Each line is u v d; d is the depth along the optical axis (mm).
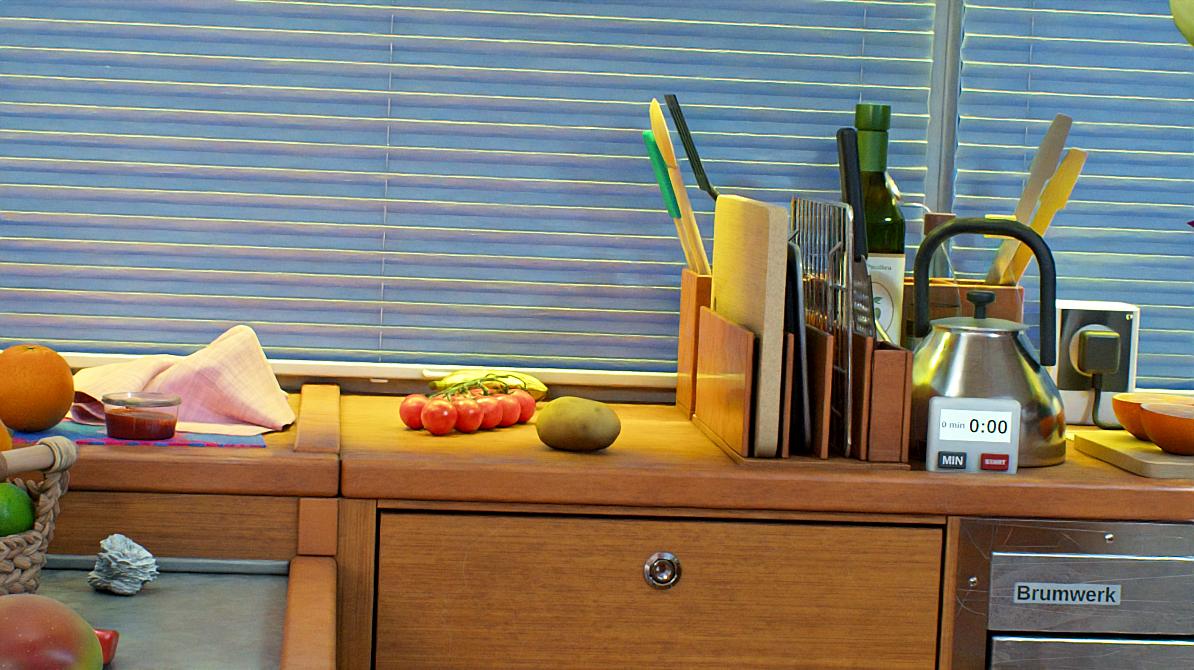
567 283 2441
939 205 2493
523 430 2217
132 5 2384
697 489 1973
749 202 2121
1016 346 2139
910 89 2454
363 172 2412
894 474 1996
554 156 2429
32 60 2382
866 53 2454
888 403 2043
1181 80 2484
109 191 2392
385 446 2074
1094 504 2004
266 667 1630
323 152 2413
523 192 2439
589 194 2445
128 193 2395
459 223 2432
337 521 1951
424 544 1962
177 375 2151
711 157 2447
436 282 2429
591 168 2443
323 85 2407
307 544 1950
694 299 2337
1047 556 2006
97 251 2404
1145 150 2486
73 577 1903
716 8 2439
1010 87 2470
